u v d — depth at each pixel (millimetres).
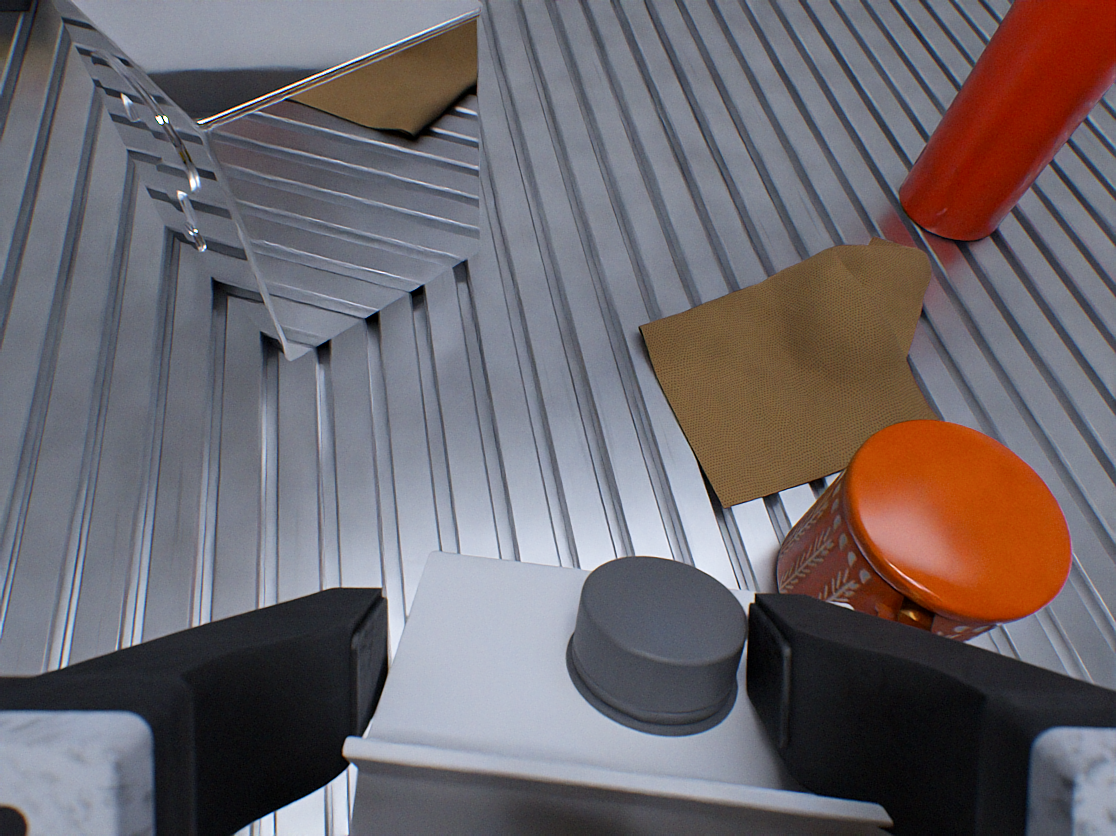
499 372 449
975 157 491
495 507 414
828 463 430
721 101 612
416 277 471
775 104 616
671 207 540
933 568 289
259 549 379
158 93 313
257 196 345
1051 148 477
